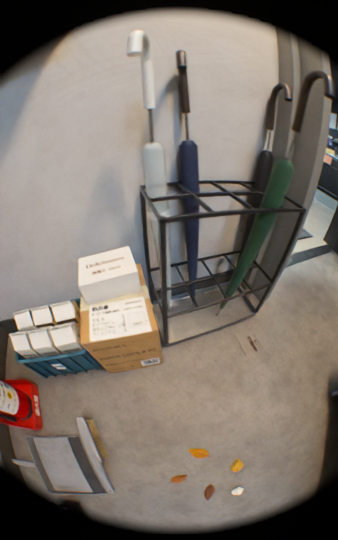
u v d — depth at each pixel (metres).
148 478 0.274
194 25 0.114
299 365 0.556
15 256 0.413
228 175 0.497
